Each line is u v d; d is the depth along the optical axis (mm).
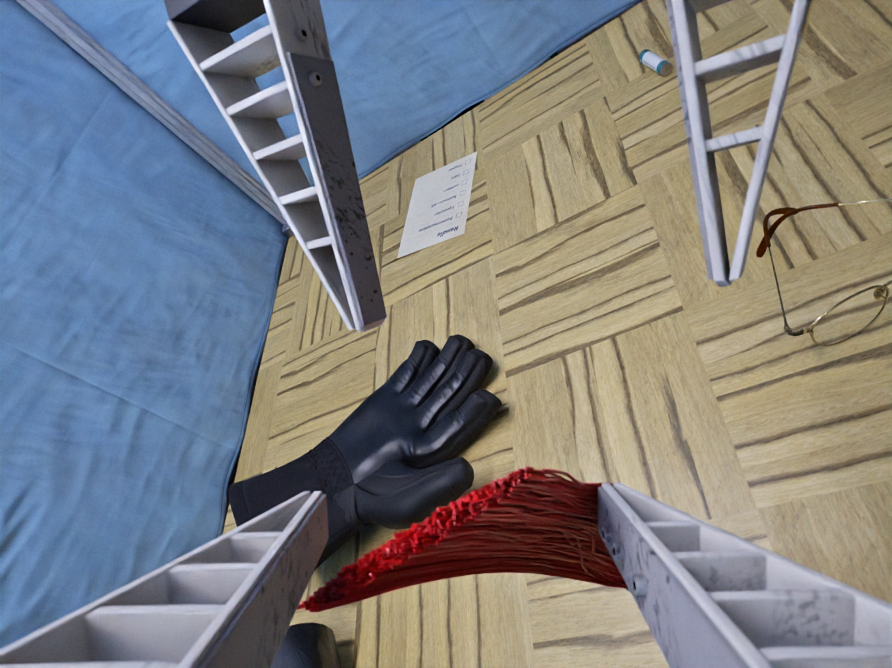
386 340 673
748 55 93
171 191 804
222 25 161
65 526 536
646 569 93
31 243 611
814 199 450
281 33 137
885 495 328
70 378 590
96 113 746
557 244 590
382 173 900
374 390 638
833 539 332
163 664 65
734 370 416
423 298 673
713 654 69
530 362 530
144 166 780
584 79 715
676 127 578
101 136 739
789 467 364
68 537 535
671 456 410
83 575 532
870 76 478
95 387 608
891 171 425
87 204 678
